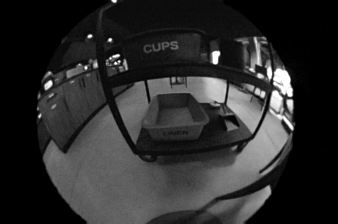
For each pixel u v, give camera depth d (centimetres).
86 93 95.7
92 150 59.3
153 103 57.2
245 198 13.6
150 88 217.5
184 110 66.8
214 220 11.4
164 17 19.1
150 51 19.8
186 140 41.8
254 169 26.2
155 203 28.3
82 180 29.5
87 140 71.2
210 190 29.9
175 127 33.4
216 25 18.5
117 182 37.8
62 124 46.9
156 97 67.0
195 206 24.0
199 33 14.7
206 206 22.1
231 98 125.8
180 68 17.9
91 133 82.4
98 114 129.1
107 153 57.9
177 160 51.4
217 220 10.5
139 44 17.9
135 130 81.3
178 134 38.5
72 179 24.1
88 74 90.8
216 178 35.1
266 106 20.0
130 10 8.5
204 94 145.3
